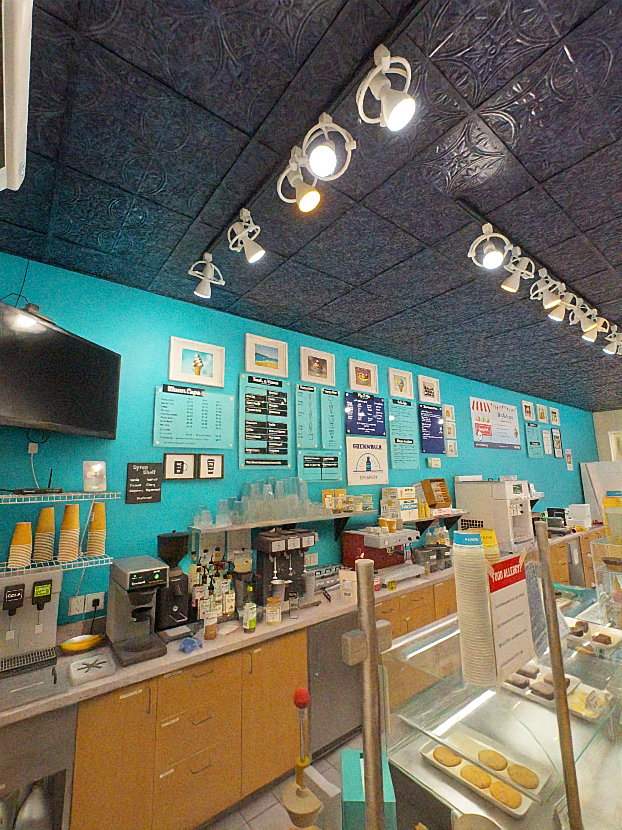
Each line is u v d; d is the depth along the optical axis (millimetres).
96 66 1248
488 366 4865
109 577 2197
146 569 1973
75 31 1143
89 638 2100
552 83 1331
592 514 7534
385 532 3258
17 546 1901
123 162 1625
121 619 2055
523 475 6137
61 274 2408
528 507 4589
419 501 3932
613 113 1447
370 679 501
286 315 3198
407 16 1107
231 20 1131
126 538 2425
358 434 3852
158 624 2202
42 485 2193
